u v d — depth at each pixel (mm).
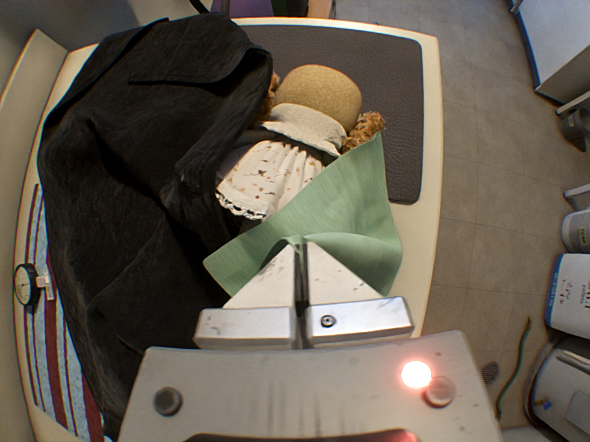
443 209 1077
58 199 254
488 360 1000
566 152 1013
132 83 260
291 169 160
